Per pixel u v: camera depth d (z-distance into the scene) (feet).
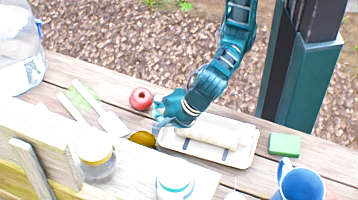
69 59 5.028
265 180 4.155
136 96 4.471
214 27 8.954
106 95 4.736
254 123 4.512
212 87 3.560
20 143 1.901
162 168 2.397
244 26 4.079
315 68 4.155
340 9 3.687
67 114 4.607
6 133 1.976
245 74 8.268
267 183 4.137
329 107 7.825
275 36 4.658
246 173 4.200
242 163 4.250
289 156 4.270
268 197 4.057
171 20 9.081
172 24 9.016
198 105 3.710
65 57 5.046
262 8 9.252
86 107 4.647
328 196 3.796
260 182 4.145
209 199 2.594
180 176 2.368
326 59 4.082
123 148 2.795
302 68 4.122
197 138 4.273
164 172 2.383
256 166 4.240
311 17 3.730
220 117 4.440
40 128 2.885
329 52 4.014
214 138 4.218
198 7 9.287
